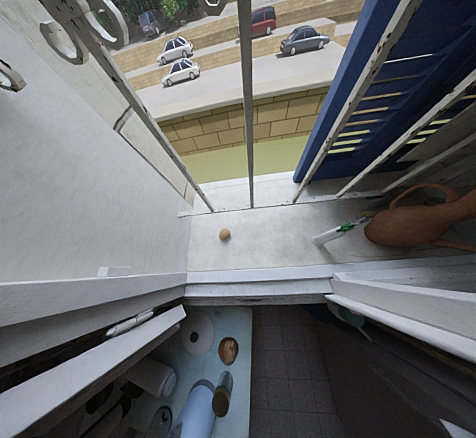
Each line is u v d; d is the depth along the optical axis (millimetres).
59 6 78
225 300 420
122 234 240
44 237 142
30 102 137
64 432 460
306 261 405
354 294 256
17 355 105
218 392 419
